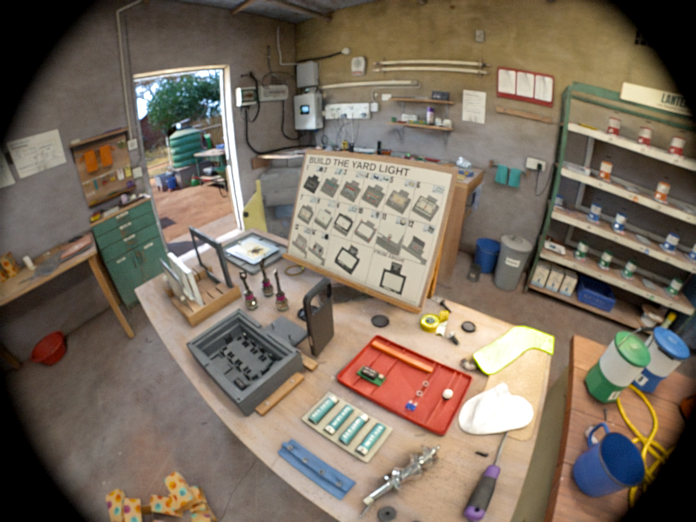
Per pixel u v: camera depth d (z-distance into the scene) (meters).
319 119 2.954
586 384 0.383
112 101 1.376
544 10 1.137
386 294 0.639
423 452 0.342
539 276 1.968
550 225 2.017
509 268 2.026
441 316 0.615
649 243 1.215
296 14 2.181
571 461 0.263
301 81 2.814
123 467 0.800
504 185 2.159
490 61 1.665
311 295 0.487
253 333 0.579
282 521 0.762
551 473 0.302
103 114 1.360
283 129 3.113
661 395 0.297
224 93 2.371
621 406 0.313
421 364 0.520
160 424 1.086
